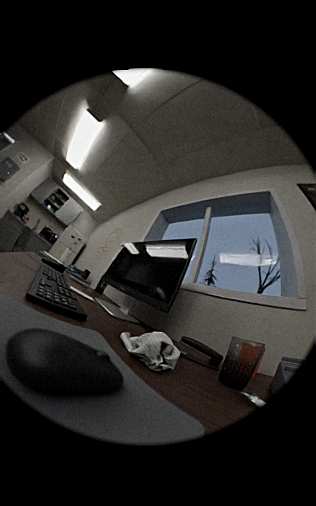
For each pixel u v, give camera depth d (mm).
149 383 101
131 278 542
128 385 82
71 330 142
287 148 304
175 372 149
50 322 123
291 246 293
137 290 468
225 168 884
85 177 1904
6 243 1417
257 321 285
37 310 130
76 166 1630
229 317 369
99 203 2571
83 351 70
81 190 2282
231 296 406
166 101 501
